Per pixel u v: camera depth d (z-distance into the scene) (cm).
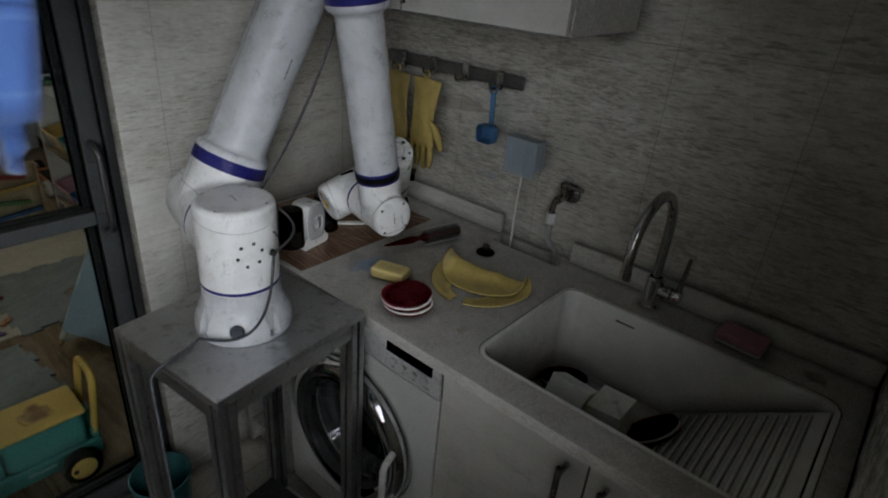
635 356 143.8
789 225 125.3
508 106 163.9
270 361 113.6
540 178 163.9
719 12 122.1
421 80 176.9
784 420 118.5
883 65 107.0
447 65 172.7
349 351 132.7
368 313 133.5
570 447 102.8
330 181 143.6
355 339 131.5
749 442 115.6
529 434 114.5
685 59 129.3
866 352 122.7
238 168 120.4
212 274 111.6
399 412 146.5
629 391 147.6
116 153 148.5
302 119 183.3
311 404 171.8
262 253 112.4
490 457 124.5
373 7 109.2
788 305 130.2
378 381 148.7
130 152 146.9
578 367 156.1
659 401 142.7
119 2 133.3
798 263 126.3
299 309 130.3
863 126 111.6
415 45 179.9
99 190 149.5
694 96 130.3
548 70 152.3
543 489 116.6
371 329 132.7
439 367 120.5
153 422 130.5
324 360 157.0
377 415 146.1
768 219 127.7
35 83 30.5
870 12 106.0
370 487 160.3
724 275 137.7
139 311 168.6
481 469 127.8
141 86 143.3
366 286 144.1
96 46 136.8
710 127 130.0
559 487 113.4
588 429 105.3
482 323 133.2
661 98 135.2
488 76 164.2
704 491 94.6
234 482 114.2
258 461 205.7
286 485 180.5
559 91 152.0
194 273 173.4
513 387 114.1
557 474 106.6
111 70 137.0
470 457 129.1
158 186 155.6
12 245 139.0
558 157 158.1
